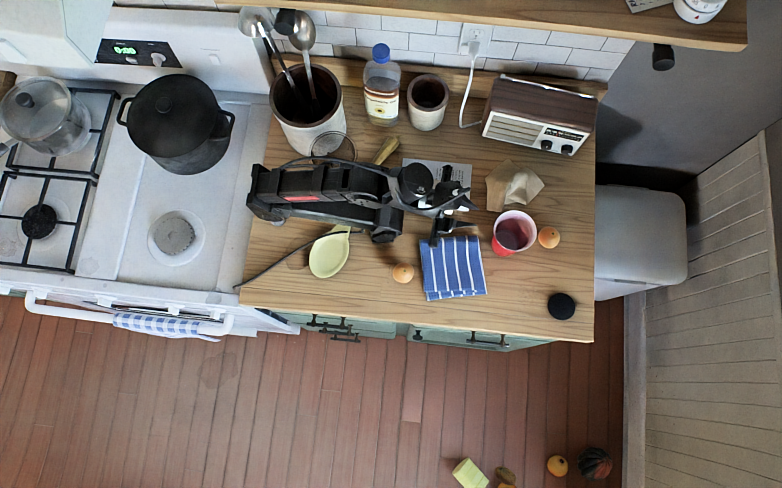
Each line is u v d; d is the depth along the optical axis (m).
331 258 1.221
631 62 1.168
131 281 1.255
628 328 2.072
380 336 1.870
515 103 1.168
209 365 2.062
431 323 1.190
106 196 1.298
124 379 2.049
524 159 1.291
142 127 1.164
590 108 1.164
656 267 1.562
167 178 1.322
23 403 2.025
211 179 1.321
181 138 1.160
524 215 1.134
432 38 1.165
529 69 1.239
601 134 1.509
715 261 1.541
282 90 1.199
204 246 1.276
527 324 1.188
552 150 1.271
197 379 2.049
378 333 1.744
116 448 1.982
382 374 2.049
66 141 1.259
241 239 1.268
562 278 1.215
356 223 1.107
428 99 1.314
